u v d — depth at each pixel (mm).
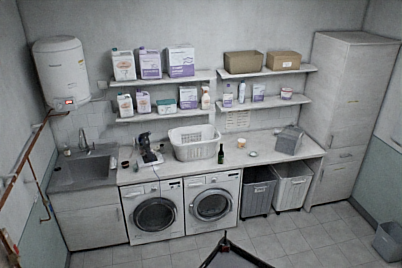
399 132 2616
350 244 3004
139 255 2923
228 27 2717
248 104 2984
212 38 2734
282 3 2718
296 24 2855
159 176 2613
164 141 3166
